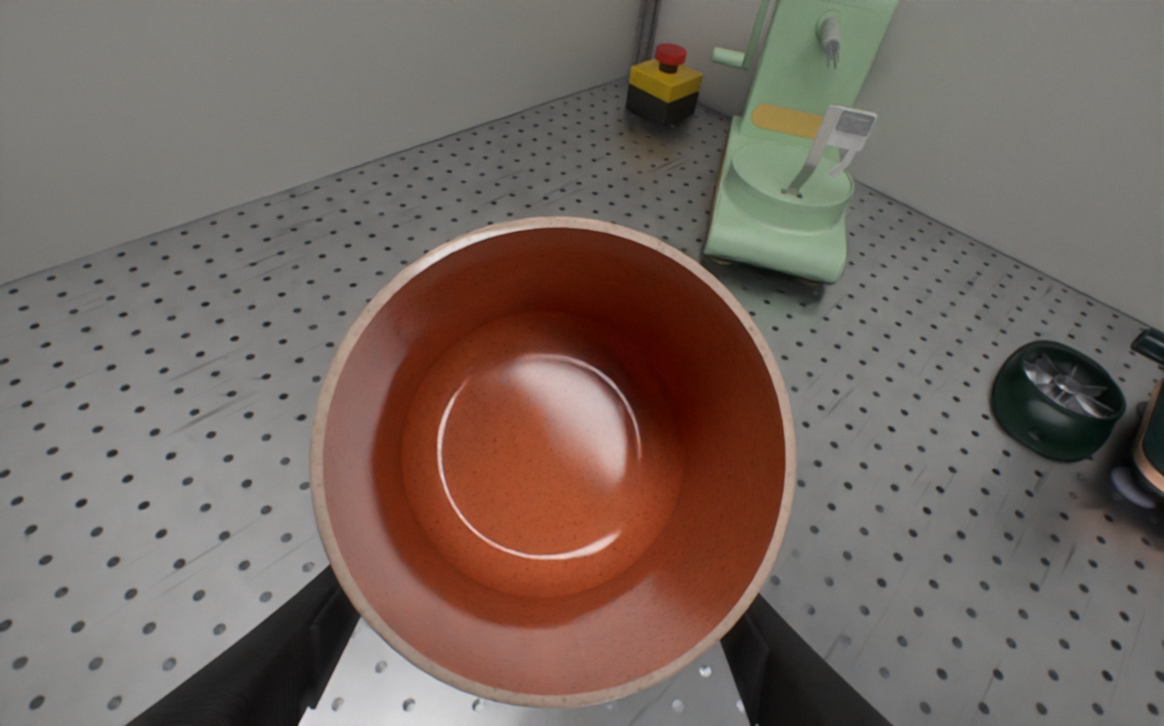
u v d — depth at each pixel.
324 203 0.574
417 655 0.088
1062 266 0.617
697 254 0.586
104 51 0.422
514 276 0.127
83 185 0.459
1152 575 0.401
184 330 0.449
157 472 0.370
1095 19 0.511
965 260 0.633
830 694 0.077
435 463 0.168
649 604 0.123
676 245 0.592
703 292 0.106
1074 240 0.599
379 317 0.097
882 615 0.361
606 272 0.123
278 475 0.378
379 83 0.587
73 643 0.303
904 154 0.670
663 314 0.131
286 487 0.373
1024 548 0.404
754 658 0.091
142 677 0.296
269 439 0.402
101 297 0.461
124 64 0.434
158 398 0.406
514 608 0.141
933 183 0.664
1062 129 0.562
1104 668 0.354
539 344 0.177
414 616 0.100
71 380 0.408
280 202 0.567
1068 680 0.347
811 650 0.087
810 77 0.614
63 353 0.422
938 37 0.595
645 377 0.176
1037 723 0.329
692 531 0.138
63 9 0.395
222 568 0.336
